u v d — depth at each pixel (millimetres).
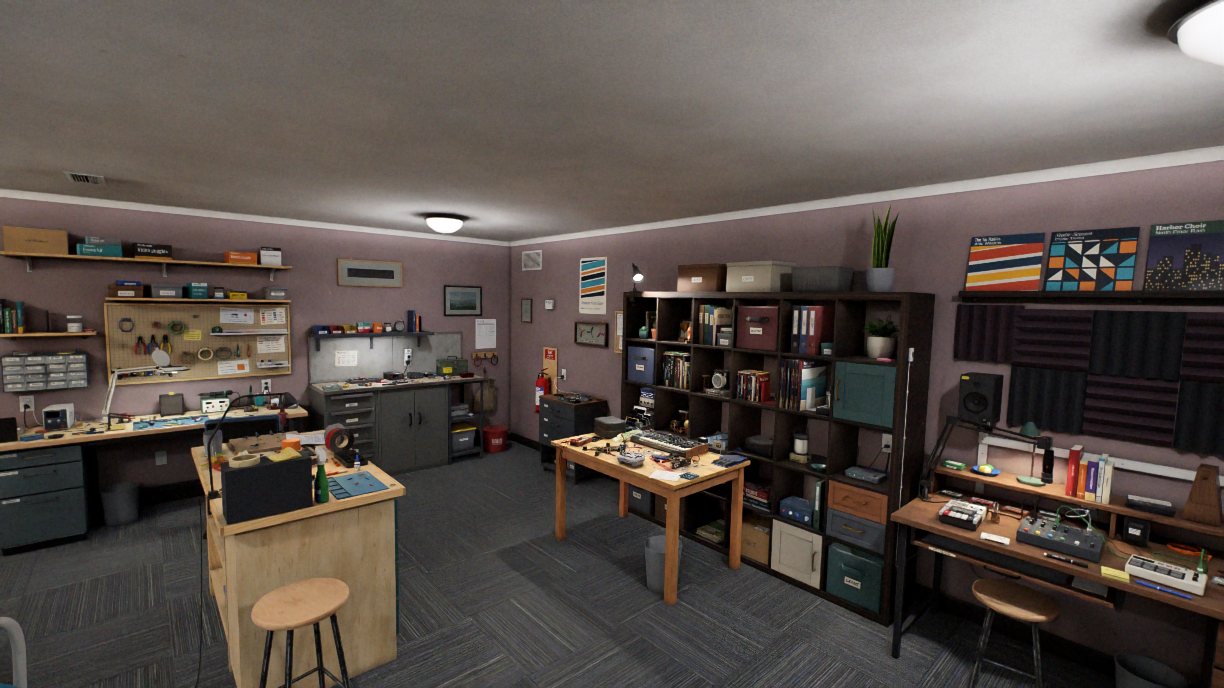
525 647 2657
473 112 1970
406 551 3635
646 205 3790
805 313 3193
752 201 3563
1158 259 2341
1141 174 2390
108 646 2600
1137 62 1469
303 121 2112
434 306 5834
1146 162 2362
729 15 1272
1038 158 2417
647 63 1537
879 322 3261
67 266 3926
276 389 4884
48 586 3116
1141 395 2395
